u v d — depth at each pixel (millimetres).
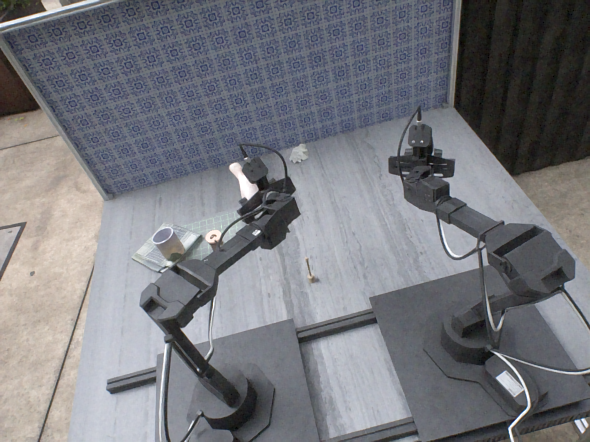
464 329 1004
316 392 1125
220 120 1666
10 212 3055
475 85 2019
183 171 1792
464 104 2057
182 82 1539
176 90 1555
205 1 1377
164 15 1382
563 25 1884
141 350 1300
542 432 1606
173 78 1524
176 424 1098
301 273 1380
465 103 2054
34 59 1400
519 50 1911
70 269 2586
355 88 1678
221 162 1796
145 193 1781
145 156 1712
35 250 2750
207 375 946
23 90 3851
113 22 1369
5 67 3691
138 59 1459
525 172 2450
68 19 1341
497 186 1471
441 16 1548
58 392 2067
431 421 998
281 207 961
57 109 1523
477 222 831
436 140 1677
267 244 949
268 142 1772
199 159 1767
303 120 1732
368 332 1208
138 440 1126
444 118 1755
